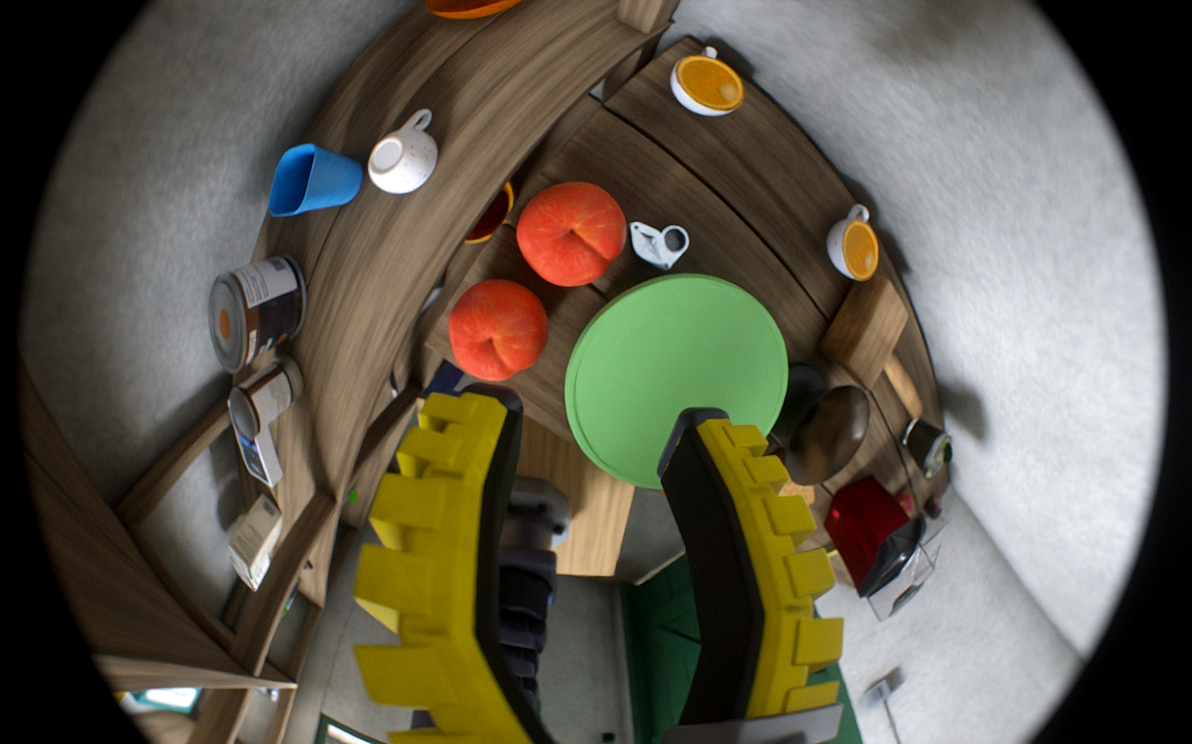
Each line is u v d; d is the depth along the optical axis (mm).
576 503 629
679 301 238
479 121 250
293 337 320
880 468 436
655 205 296
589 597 1579
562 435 378
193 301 171
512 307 260
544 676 994
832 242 278
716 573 54
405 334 325
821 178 277
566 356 346
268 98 114
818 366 359
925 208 177
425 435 58
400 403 701
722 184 287
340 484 397
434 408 64
